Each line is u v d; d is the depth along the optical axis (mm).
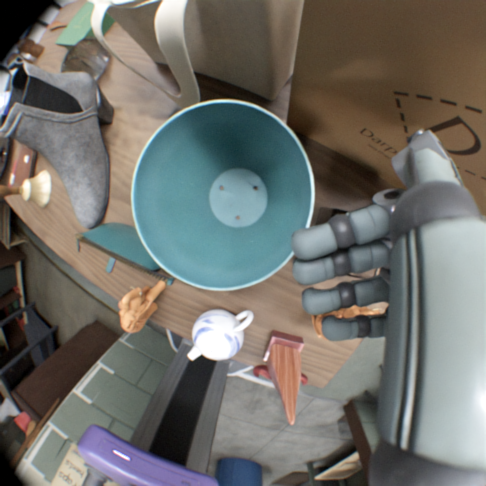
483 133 88
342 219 77
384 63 83
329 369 390
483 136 90
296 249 80
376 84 106
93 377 616
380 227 74
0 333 559
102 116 192
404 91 99
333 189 295
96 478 164
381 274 96
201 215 268
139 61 196
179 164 210
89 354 851
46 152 123
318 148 277
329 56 97
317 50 94
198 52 175
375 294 92
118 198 264
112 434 237
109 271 209
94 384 592
